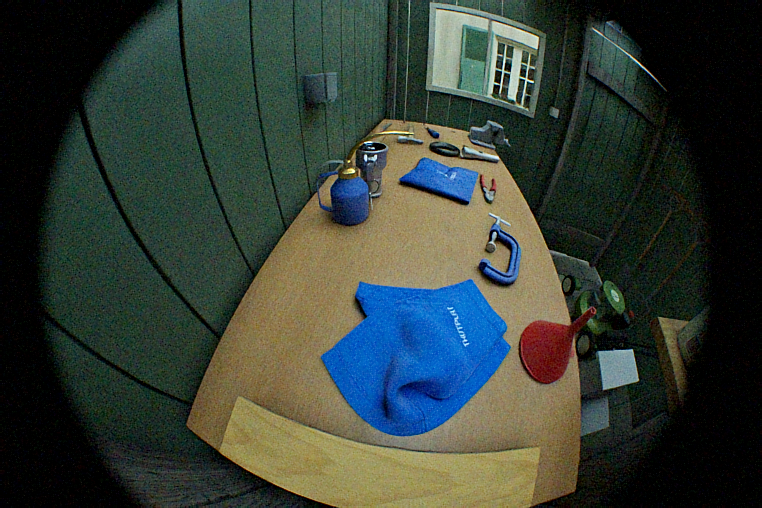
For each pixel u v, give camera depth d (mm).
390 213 502
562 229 1471
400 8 677
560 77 675
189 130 171
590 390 544
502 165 770
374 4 505
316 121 486
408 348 274
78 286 63
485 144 910
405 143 844
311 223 478
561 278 1494
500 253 424
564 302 337
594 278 1483
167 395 175
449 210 518
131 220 127
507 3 447
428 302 335
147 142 118
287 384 257
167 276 193
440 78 3424
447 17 2254
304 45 304
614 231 1201
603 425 477
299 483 143
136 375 126
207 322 274
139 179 125
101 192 80
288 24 225
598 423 499
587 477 181
